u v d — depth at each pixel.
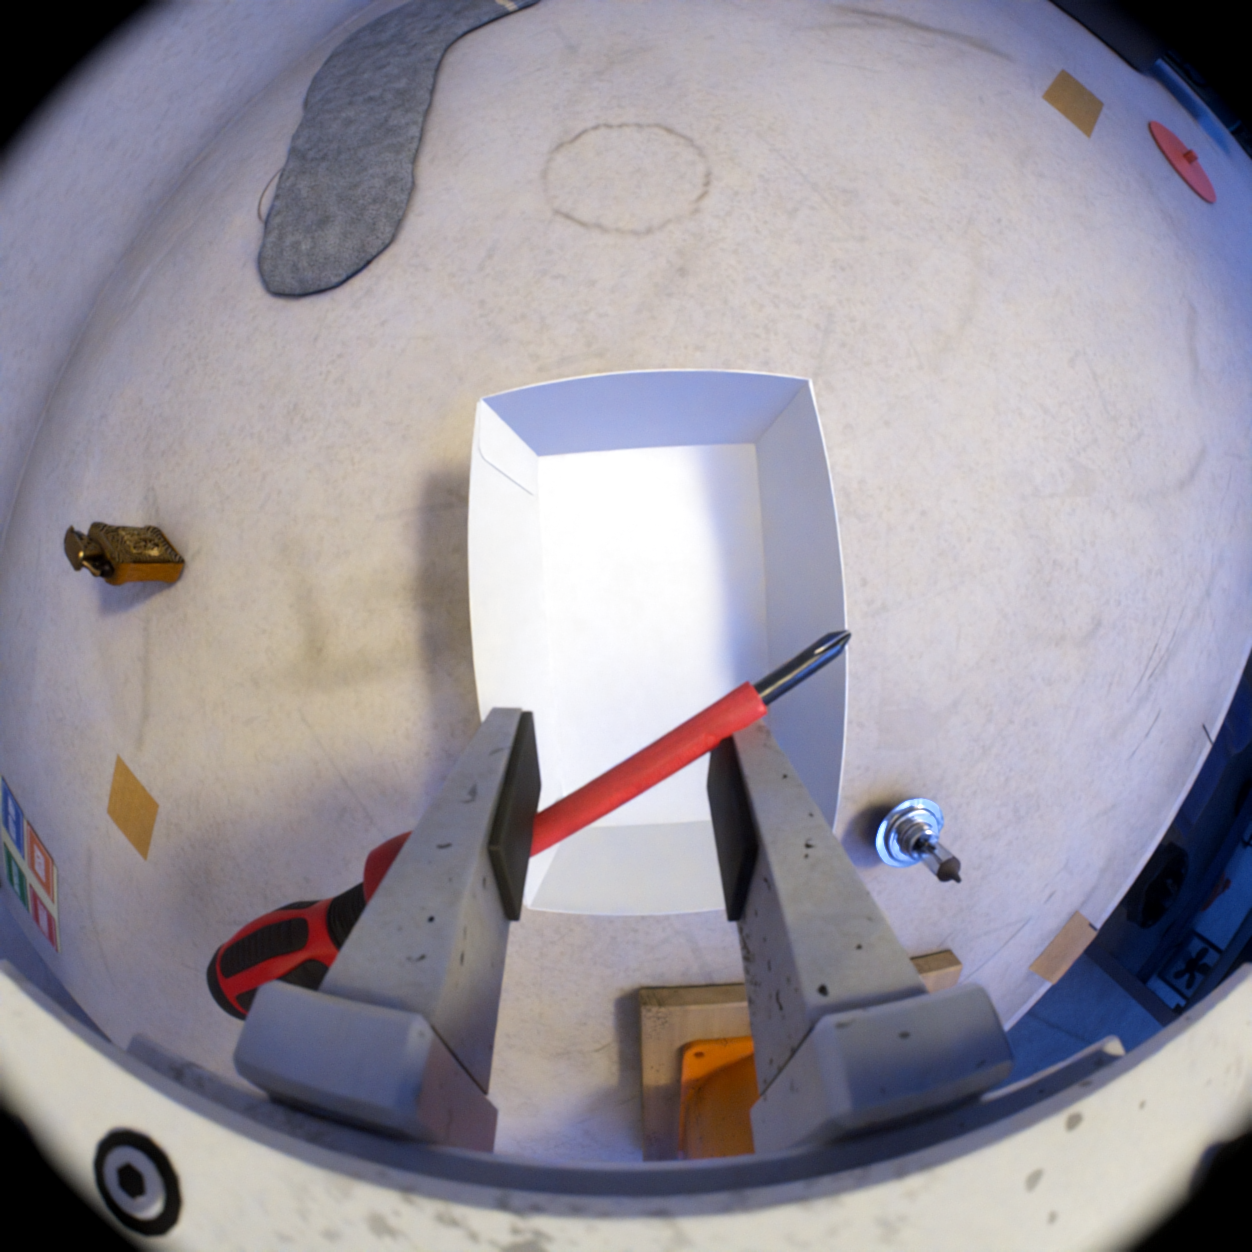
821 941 0.051
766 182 0.201
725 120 0.197
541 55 0.192
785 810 0.071
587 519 0.217
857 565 0.218
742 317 0.209
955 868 0.175
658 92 0.195
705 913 0.234
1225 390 0.199
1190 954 1.145
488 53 0.191
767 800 0.073
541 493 0.217
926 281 0.204
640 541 0.218
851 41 0.185
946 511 0.215
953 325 0.206
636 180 0.202
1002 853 0.230
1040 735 0.224
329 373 0.213
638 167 0.202
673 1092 0.227
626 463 0.215
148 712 0.231
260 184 0.201
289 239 0.197
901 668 0.222
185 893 0.243
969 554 0.217
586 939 0.236
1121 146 0.180
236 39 0.132
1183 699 0.221
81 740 0.235
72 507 0.221
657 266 0.207
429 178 0.203
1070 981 1.216
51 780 0.240
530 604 0.210
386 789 0.231
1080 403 0.207
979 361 0.208
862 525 0.217
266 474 0.218
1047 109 0.182
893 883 0.232
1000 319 0.205
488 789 0.075
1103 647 0.219
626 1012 0.241
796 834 0.067
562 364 0.212
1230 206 0.171
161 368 0.212
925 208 0.200
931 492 0.215
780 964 0.054
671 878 0.198
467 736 0.228
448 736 0.228
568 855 0.212
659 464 0.215
